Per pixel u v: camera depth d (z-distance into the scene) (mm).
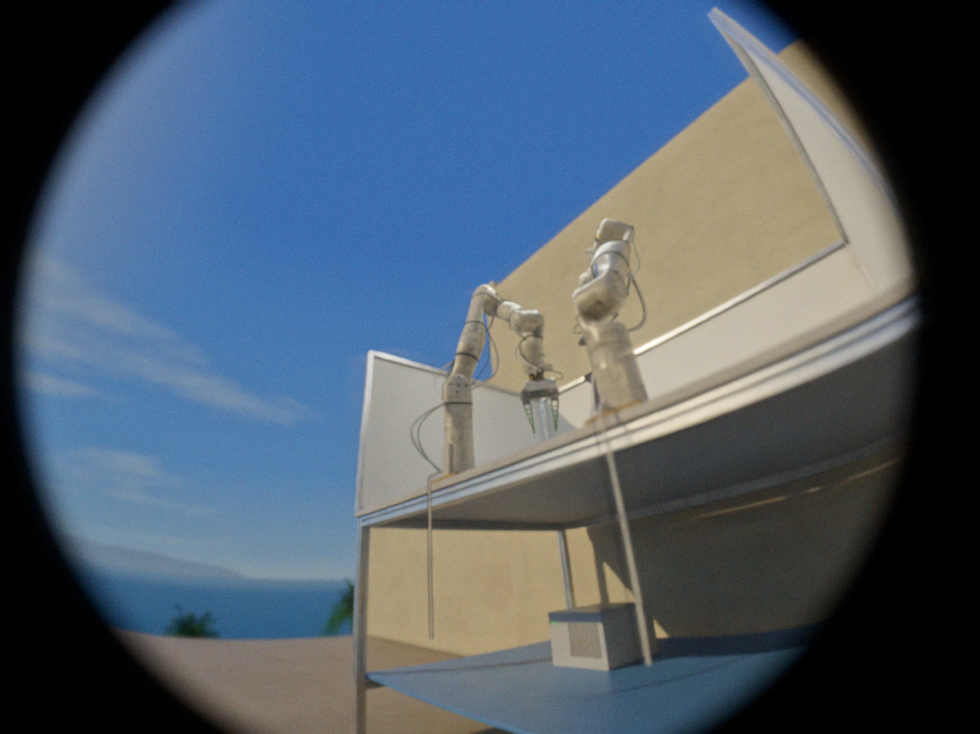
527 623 2290
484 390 2278
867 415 815
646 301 2257
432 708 1532
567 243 2951
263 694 1628
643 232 2399
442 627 2901
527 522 1946
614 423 707
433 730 1272
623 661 1151
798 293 1477
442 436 1959
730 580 1511
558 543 2073
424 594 3202
